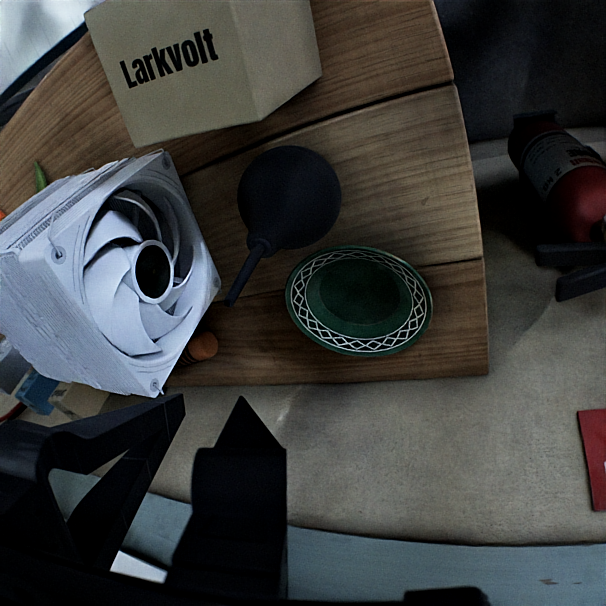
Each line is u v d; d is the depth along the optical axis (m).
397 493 0.312
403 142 0.208
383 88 0.185
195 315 0.267
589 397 0.284
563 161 0.352
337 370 0.412
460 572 0.225
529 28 0.539
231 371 0.476
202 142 0.241
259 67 0.108
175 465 0.449
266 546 0.056
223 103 0.113
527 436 0.292
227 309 0.380
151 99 0.116
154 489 0.433
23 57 0.267
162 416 0.125
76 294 0.158
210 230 0.304
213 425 0.474
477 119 0.740
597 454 0.245
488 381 0.350
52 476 0.508
